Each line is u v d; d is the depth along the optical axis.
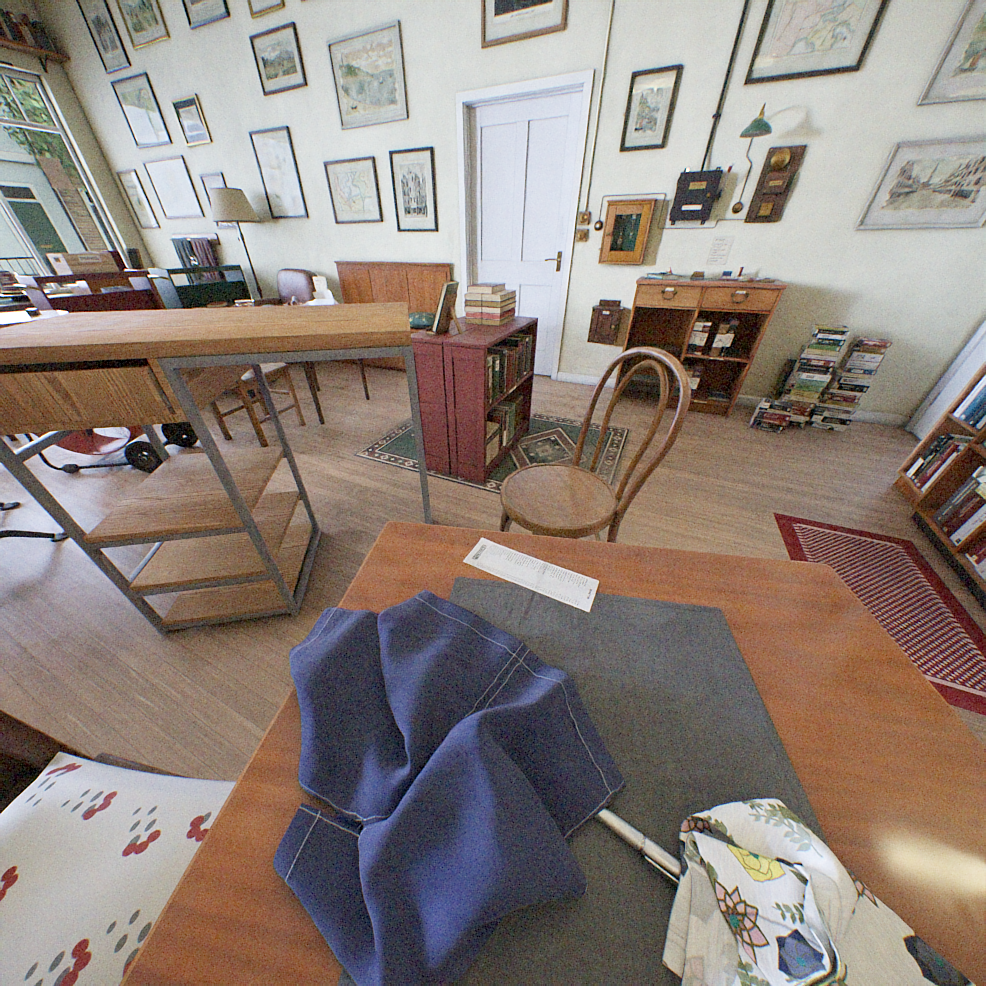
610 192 2.701
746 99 2.197
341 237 3.828
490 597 0.513
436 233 3.393
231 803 0.326
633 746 0.360
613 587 0.528
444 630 0.460
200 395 0.942
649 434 1.040
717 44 2.135
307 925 0.267
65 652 1.239
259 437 2.428
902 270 2.290
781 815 0.297
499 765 0.307
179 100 3.767
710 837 0.292
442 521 1.814
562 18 2.329
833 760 0.350
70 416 0.826
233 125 3.681
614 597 0.512
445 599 0.512
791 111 2.148
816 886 0.255
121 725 1.050
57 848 0.415
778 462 2.273
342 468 2.243
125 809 0.453
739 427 2.699
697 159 2.419
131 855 0.412
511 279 3.396
